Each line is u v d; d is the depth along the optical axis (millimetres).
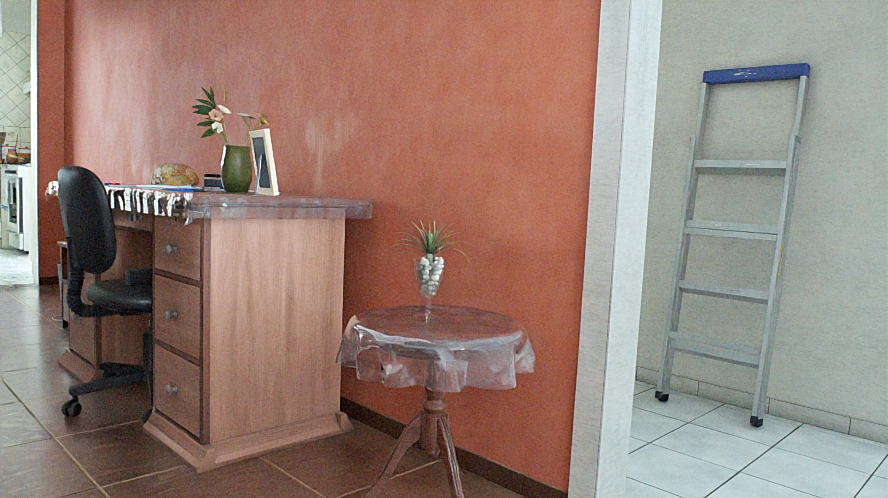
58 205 4661
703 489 1860
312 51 2397
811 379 2439
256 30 2674
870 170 2274
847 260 2338
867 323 2300
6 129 7018
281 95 2556
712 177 2678
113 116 3897
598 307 1580
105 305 2144
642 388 2836
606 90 1541
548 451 1713
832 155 2359
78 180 2031
